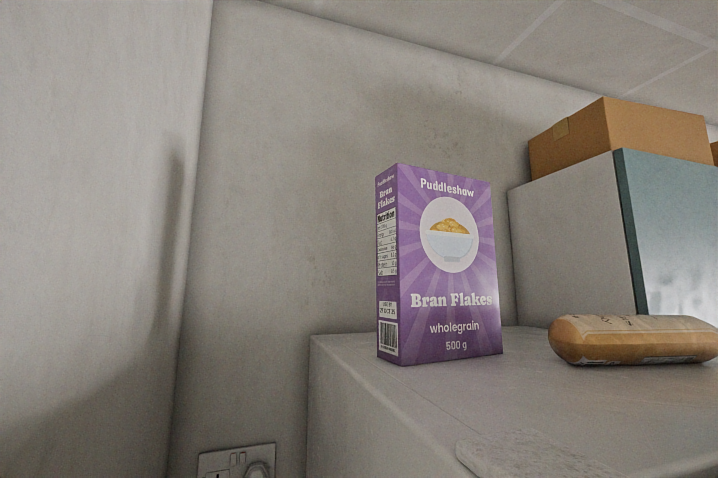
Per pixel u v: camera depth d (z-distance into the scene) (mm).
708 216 703
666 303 609
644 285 598
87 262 266
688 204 687
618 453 186
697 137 812
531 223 852
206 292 646
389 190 453
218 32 747
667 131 786
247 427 628
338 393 420
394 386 313
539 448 168
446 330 432
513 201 917
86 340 272
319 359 552
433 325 424
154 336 456
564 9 817
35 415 213
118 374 341
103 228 290
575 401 272
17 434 197
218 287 654
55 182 219
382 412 277
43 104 203
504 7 812
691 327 406
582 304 707
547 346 534
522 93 1042
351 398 364
